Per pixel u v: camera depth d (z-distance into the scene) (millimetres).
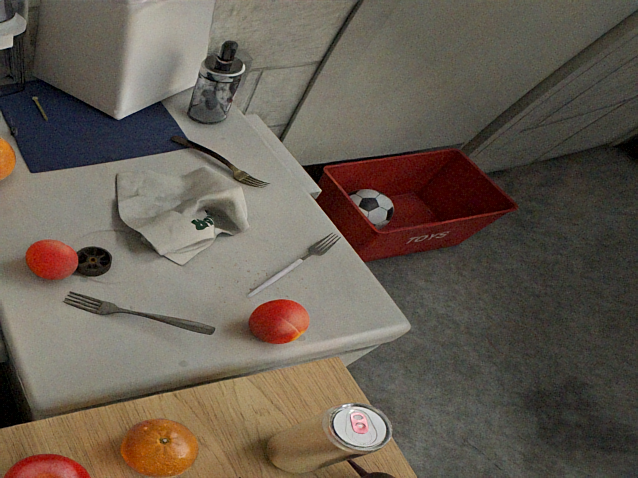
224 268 765
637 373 1631
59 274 704
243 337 713
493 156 1917
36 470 498
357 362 1633
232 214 762
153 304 735
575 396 1591
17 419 1529
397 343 1666
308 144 1639
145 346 704
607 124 1941
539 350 1665
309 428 486
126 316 725
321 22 1169
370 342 738
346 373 637
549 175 2021
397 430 1533
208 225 739
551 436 1530
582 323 1714
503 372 1626
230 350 704
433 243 1775
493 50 1455
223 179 791
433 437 1524
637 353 1663
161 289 747
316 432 472
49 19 824
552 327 1706
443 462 1490
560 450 1511
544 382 1612
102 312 722
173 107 924
